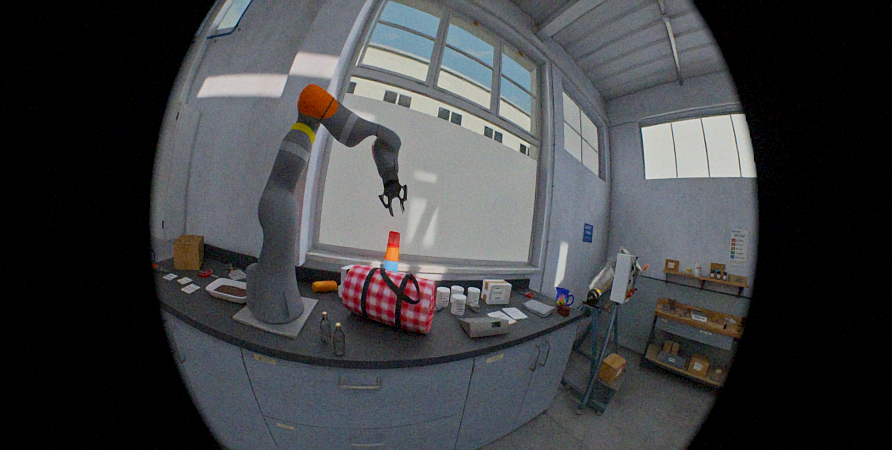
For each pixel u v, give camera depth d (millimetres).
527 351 851
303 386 409
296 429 367
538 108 1812
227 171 603
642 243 1938
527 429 973
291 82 679
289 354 380
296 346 419
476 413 736
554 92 1760
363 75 1060
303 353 408
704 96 799
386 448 536
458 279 1323
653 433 483
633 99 2001
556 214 1784
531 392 923
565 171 1843
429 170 1339
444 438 664
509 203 1670
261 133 706
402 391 571
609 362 1123
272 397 342
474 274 1379
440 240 1401
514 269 1531
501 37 1562
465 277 1347
